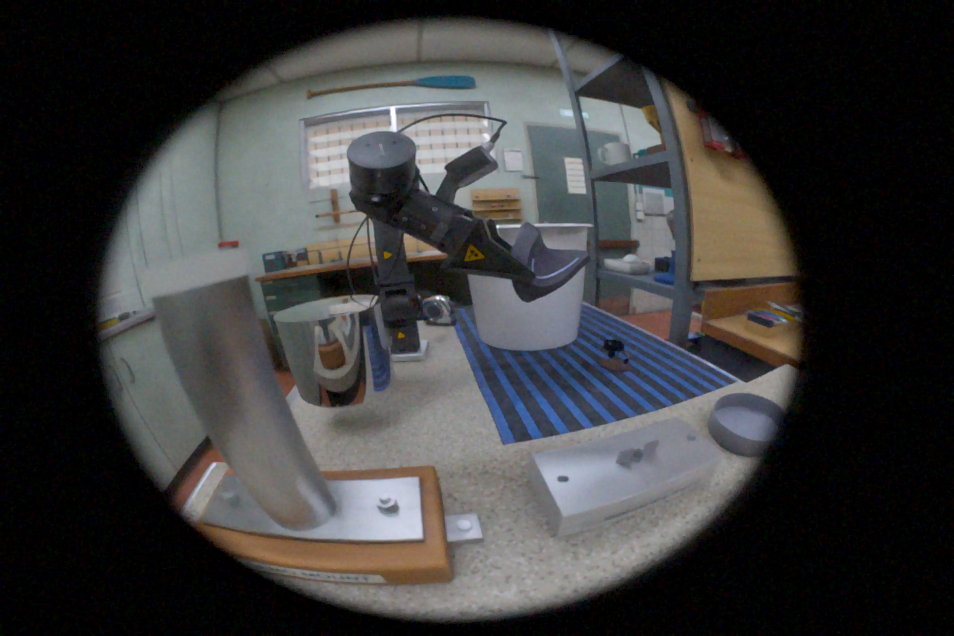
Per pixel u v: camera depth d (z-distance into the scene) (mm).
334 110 2048
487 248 282
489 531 162
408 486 167
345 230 2421
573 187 2481
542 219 2556
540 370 509
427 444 344
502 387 466
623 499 142
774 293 503
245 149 2050
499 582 119
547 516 166
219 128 1917
